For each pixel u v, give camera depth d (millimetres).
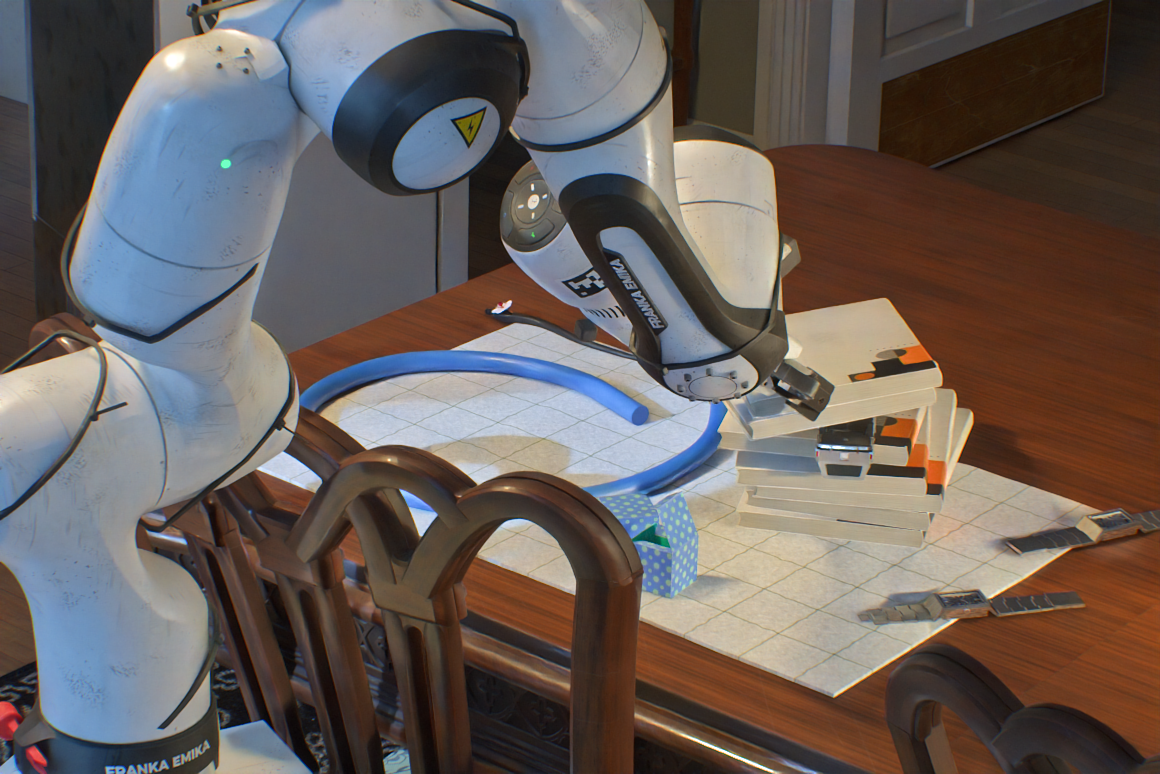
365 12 1783
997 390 2772
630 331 2236
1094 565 2463
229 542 2282
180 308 1861
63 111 4429
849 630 2349
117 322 1874
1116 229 3149
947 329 2898
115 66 4231
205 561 2318
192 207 1812
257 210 1831
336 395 2729
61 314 2302
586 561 2070
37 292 4652
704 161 2128
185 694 2040
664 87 1953
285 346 4346
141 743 2032
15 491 1904
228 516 2276
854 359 2476
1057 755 1791
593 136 1940
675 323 2063
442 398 2719
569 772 2378
